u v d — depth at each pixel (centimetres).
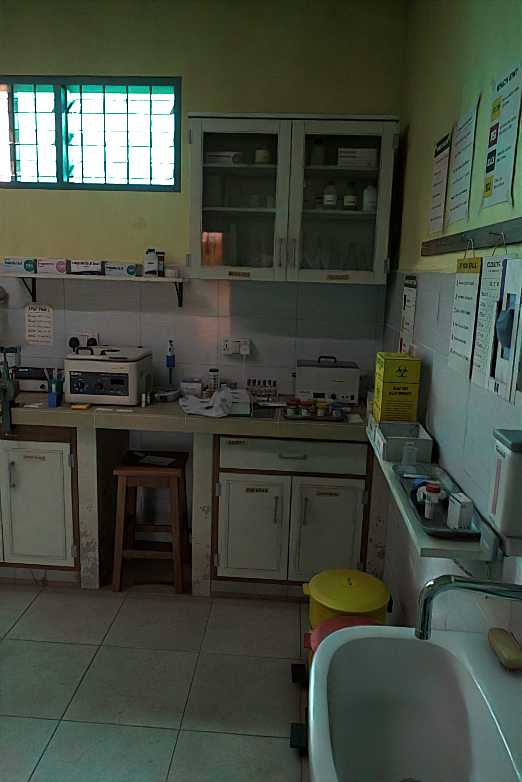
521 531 97.8
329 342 300.6
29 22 282.4
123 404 264.0
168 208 294.4
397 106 278.7
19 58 285.8
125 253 299.9
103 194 295.2
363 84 277.8
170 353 298.0
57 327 308.5
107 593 273.5
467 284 149.4
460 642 110.7
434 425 183.1
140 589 277.9
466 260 151.2
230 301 300.0
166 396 276.5
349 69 277.0
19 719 195.5
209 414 251.4
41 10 281.1
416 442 174.5
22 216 300.0
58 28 282.1
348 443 255.3
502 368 103.8
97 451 265.3
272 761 182.0
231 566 269.8
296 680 212.2
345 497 260.0
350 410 269.1
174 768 178.3
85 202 296.6
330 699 103.7
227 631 247.5
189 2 276.2
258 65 279.3
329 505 261.1
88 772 175.8
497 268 127.4
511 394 96.7
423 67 228.5
